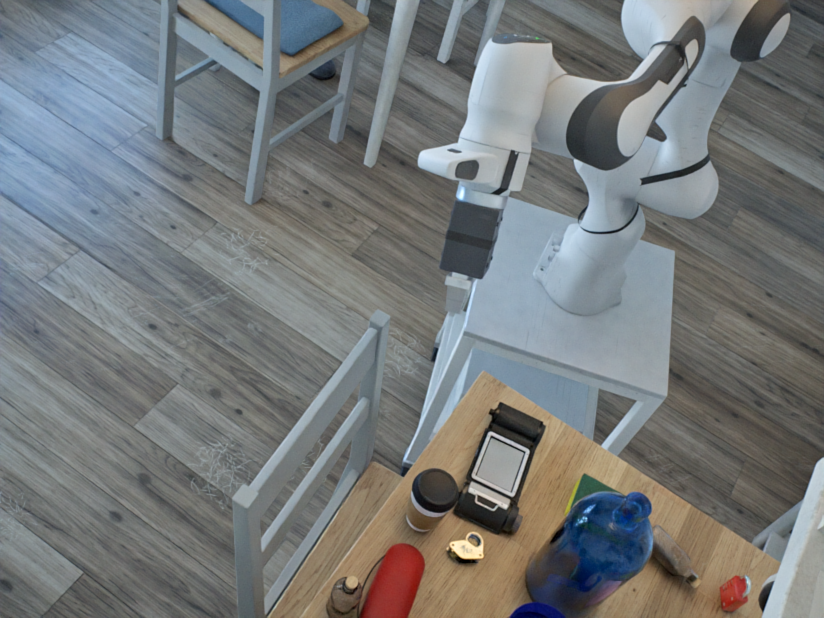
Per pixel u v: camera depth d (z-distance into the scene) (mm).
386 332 1394
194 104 2821
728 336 2704
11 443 2031
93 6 3003
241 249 2510
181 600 1902
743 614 1333
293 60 2343
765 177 3216
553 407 2008
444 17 3393
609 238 1640
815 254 3018
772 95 3545
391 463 2205
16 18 2887
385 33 3254
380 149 2877
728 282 2846
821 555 876
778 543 2181
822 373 2694
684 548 1379
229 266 2465
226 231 2537
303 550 1574
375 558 1265
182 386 2212
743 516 2328
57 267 2346
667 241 2901
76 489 1998
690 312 2731
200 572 1946
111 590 1884
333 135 2833
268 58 2228
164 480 2055
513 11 3516
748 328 2742
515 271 1825
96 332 2251
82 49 2865
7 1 2927
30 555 1892
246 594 1351
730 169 3201
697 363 2612
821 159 3354
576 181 2985
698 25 1118
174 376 2223
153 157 2649
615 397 2474
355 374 1357
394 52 2480
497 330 1722
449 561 1286
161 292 2366
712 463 2408
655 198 1542
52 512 1956
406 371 2377
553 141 1085
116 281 2356
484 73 1039
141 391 2179
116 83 2804
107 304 2308
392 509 1316
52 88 2732
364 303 2486
